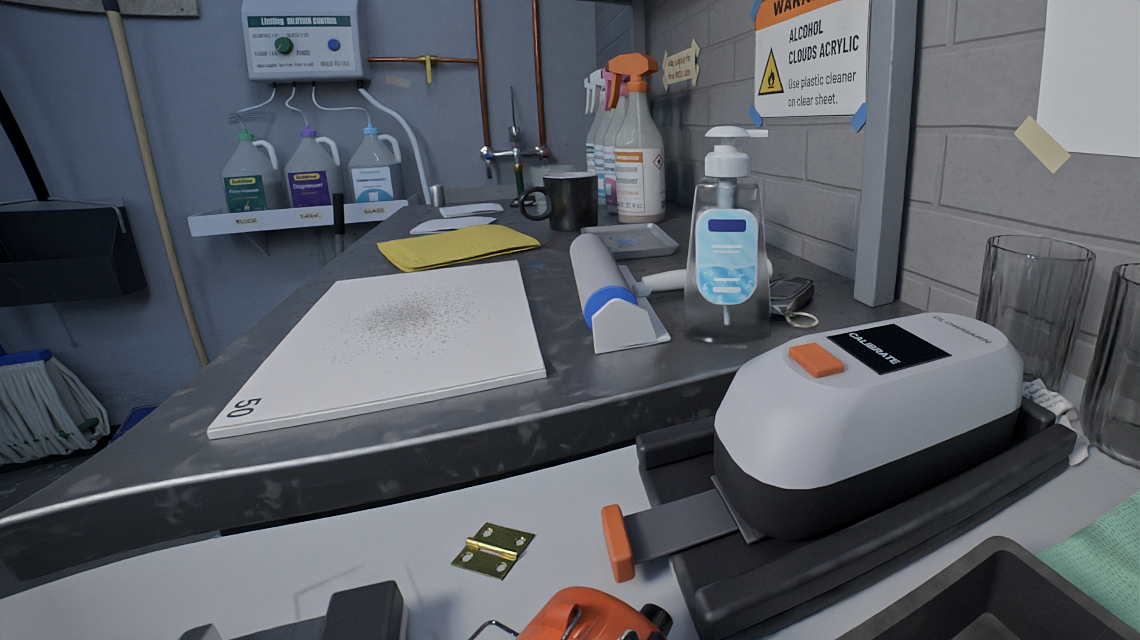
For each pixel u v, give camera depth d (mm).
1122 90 261
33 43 962
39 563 157
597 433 283
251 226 1185
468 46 1528
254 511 195
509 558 165
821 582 142
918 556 165
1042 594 128
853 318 412
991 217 360
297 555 151
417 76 1473
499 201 1050
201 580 132
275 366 276
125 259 1079
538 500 197
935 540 168
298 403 239
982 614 142
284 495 201
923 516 162
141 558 137
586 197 740
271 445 210
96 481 168
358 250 606
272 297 1384
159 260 1188
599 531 183
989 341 206
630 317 343
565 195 722
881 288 435
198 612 122
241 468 191
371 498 224
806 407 160
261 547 151
